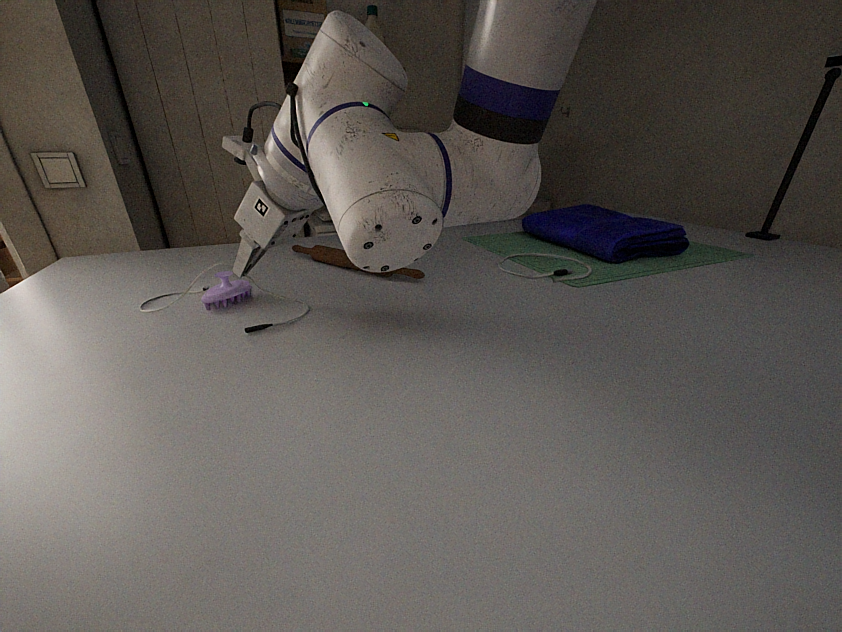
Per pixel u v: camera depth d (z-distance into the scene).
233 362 0.440
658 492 0.276
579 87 1.752
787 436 0.330
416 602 0.208
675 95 1.370
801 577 0.221
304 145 0.370
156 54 1.044
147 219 1.102
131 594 0.211
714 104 1.261
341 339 0.493
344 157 0.318
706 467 0.297
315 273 0.752
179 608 0.205
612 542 0.240
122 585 0.216
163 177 1.167
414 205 0.299
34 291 0.653
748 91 1.171
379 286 0.683
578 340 0.493
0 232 0.868
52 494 0.272
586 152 1.776
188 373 0.418
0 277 0.871
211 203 1.248
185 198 1.213
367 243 0.311
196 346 0.475
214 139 1.178
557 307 0.595
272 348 0.471
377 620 0.200
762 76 1.134
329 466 0.297
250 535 0.244
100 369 0.425
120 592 0.212
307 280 0.712
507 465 0.298
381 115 0.350
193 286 0.679
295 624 0.198
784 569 0.225
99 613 0.203
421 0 1.642
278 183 0.423
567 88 1.818
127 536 0.243
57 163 0.852
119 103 1.038
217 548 0.236
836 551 0.236
